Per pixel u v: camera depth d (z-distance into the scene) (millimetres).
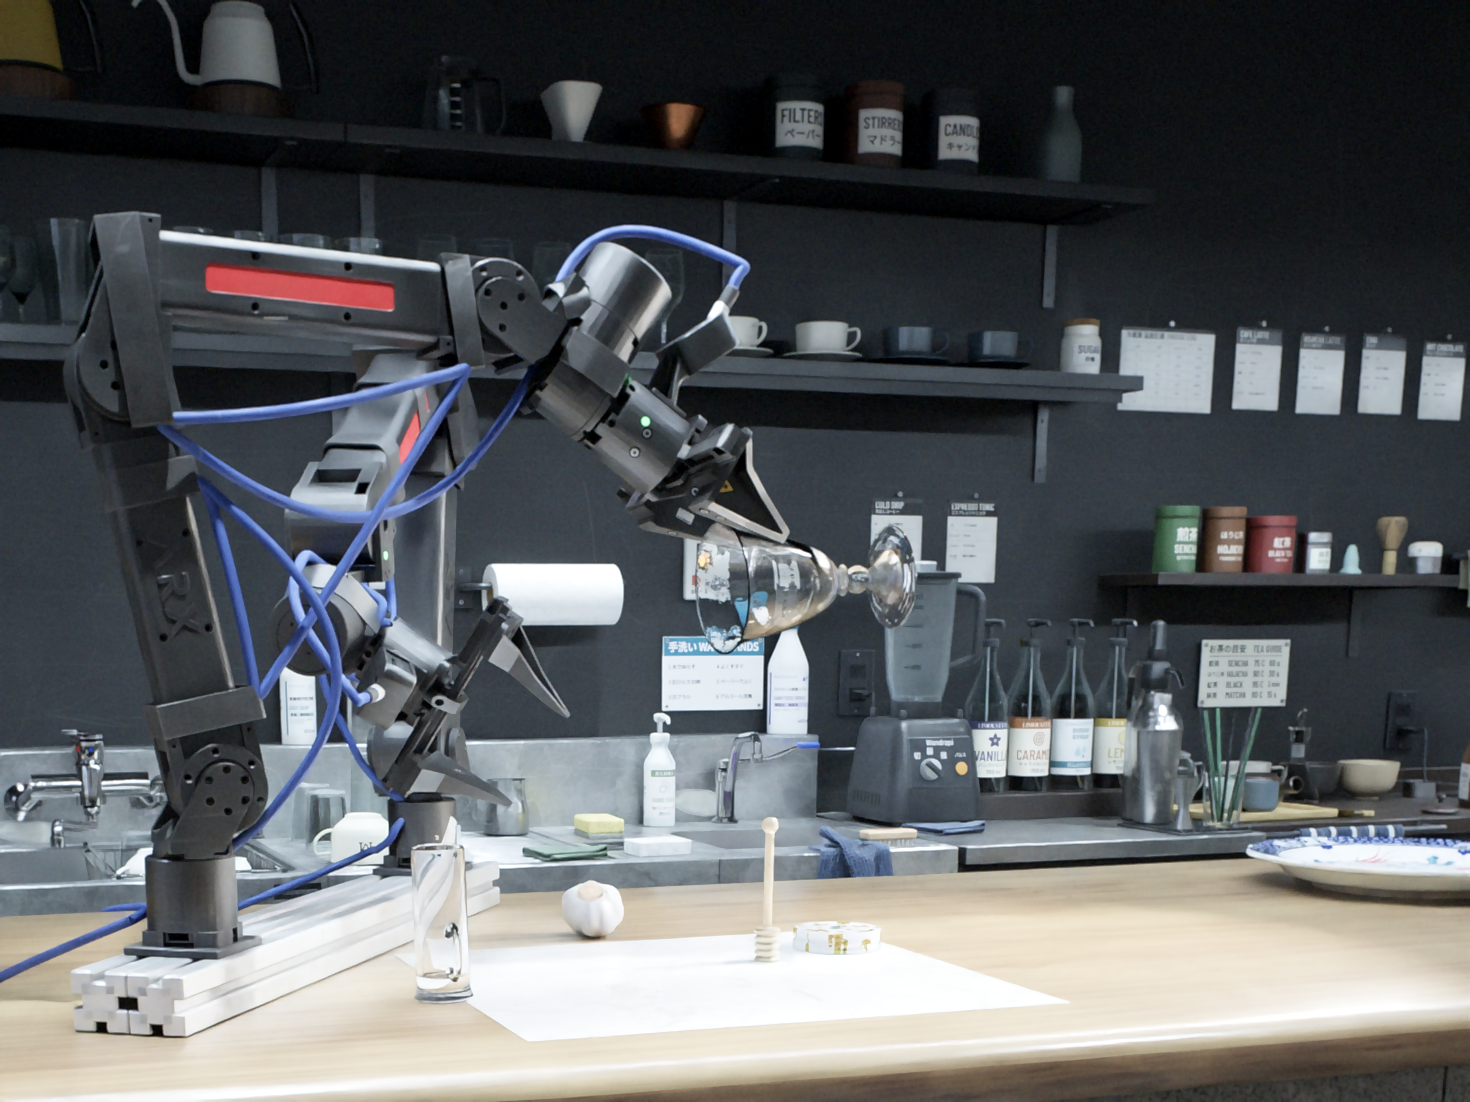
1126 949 1626
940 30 3569
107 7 3117
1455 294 4045
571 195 3416
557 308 1344
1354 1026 1368
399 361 1645
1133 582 3806
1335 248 3931
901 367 3459
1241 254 3865
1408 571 3979
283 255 1272
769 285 3566
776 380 3394
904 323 3666
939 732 3545
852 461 3691
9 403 3193
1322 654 4126
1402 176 3946
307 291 1283
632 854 3142
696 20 3423
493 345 1327
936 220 3644
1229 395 3923
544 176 3325
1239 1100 1422
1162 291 3826
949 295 3684
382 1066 1203
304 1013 1363
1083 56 3670
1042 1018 1347
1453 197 3995
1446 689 4250
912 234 3635
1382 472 4079
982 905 1874
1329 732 4174
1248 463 3970
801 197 3492
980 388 3522
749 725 3736
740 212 3520
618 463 1392
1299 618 4089
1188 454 3921
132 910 1838
